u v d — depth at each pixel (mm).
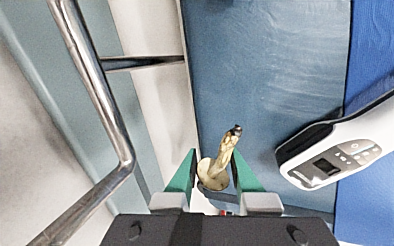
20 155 161
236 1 177
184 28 223
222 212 1331
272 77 203
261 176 289
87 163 213
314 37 171
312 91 197
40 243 103
